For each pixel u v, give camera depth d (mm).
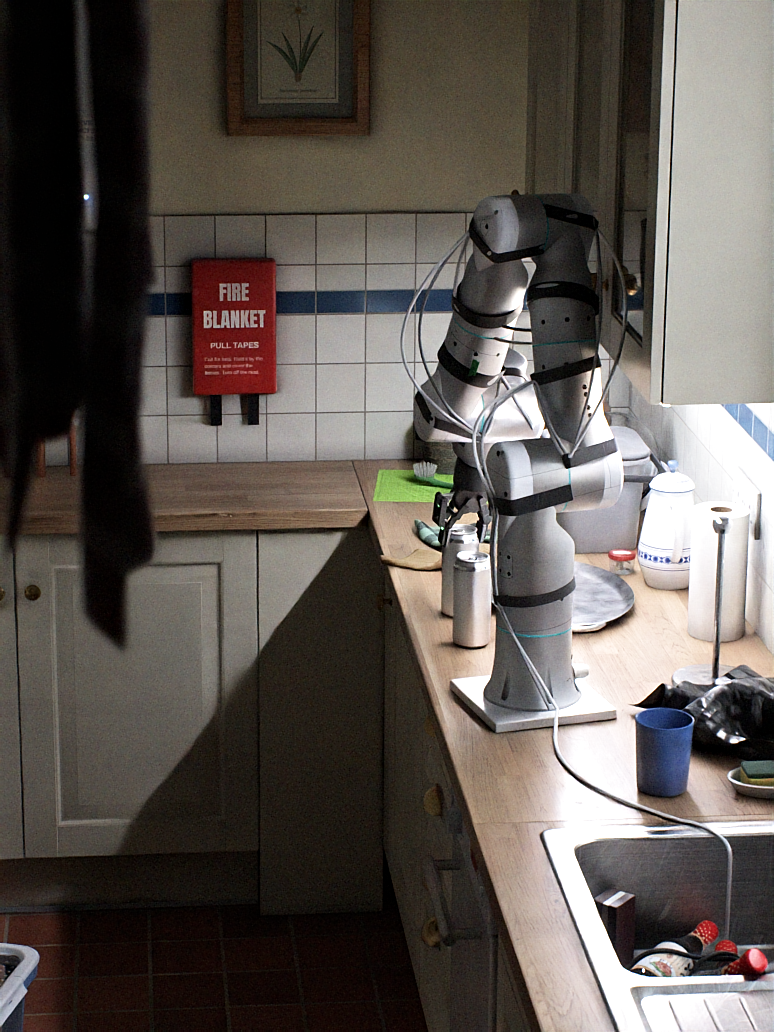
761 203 3761
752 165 3744
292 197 5404
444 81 5367
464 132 5402
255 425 5526
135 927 5418
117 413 727
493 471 4017
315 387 5516
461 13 5332
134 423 797
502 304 4098
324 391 5520
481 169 5427
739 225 3767
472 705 4108
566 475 3987
